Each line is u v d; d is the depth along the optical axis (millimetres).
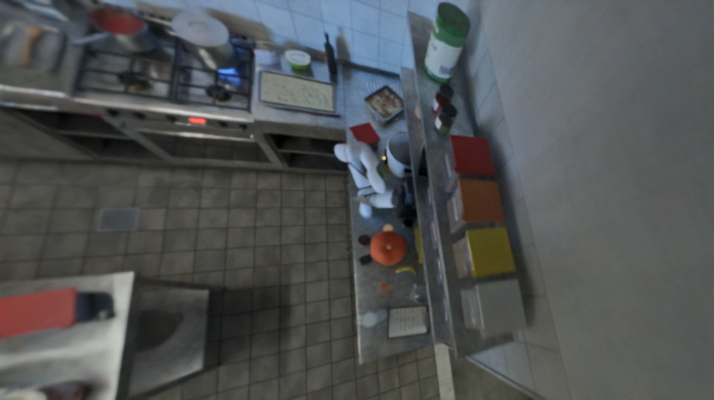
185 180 2017
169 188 1961
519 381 1015
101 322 1077
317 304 2168
